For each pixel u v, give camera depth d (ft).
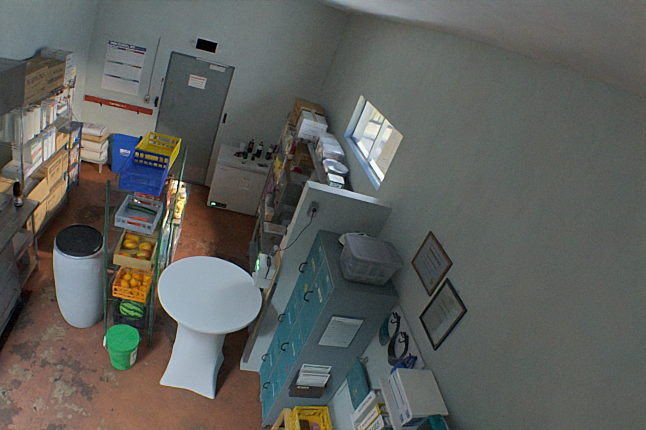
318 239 8.720
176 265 9.342
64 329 9.935
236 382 11.006
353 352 8.458
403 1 5.939
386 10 8.666
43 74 9.460
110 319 11.038
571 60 3.882
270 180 17.829
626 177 3.537
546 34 3.358
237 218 18.899
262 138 19.593
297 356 8.329
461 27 6.011
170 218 11.661
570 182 4.332
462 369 5.479
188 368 9.697
